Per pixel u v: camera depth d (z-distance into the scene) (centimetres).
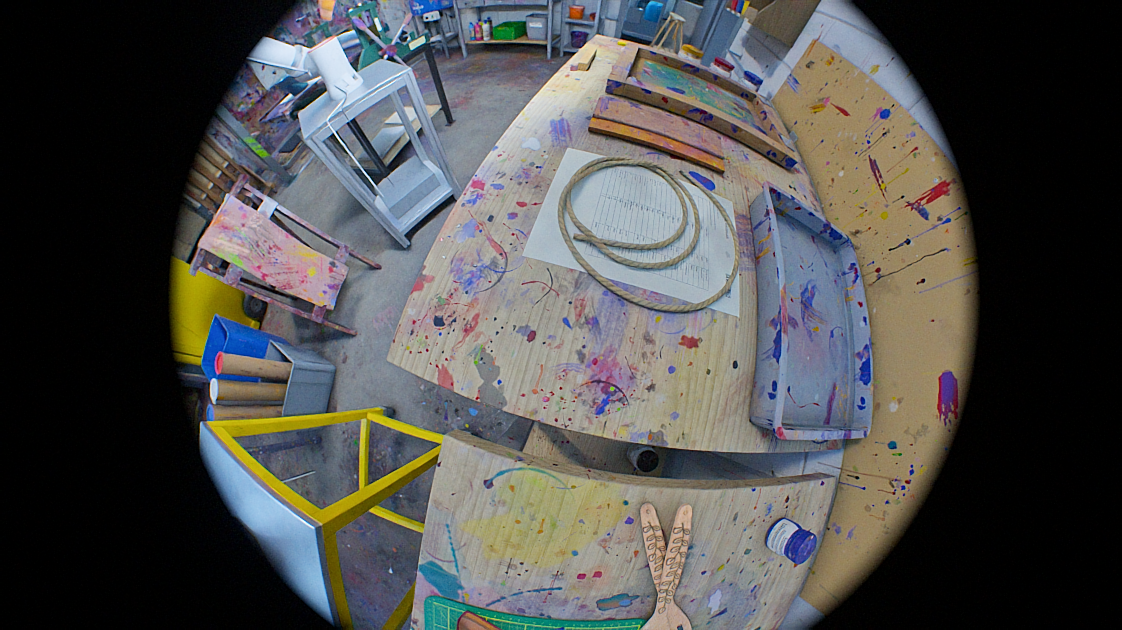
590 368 25.2
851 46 19.2
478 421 95.4
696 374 25.8
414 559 65.7
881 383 19.9
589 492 20.9
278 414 55.8
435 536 17.2
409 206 106.9
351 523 65.7
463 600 14.2
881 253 23.7
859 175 27.9
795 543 14.0
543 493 20.5
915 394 13.3
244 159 95.0
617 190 33.0
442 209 127.1
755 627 11.8
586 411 23.8
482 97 168.9
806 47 34.9
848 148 29.8
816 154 40.7
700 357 26.5
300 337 93.8
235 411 34.8
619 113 37.1
